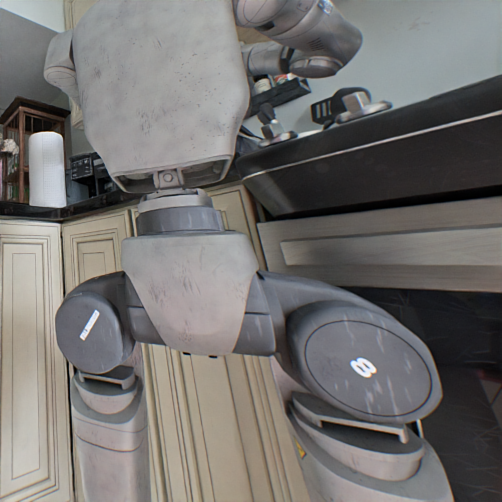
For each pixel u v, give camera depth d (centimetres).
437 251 23.5
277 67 49.2
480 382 25.2
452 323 26.8
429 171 26.9
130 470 30.6
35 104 200.7
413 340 21.3
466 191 26.5
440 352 27.2
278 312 25.9
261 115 92.9
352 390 22.5
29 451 70.7
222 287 26.2
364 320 22.5
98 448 32.0
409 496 21.5
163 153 31.9
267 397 41.0
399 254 25.5
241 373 44.6
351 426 25.4
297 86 87.3
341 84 84.7
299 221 37.6
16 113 198.7
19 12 161.8
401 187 28.5
